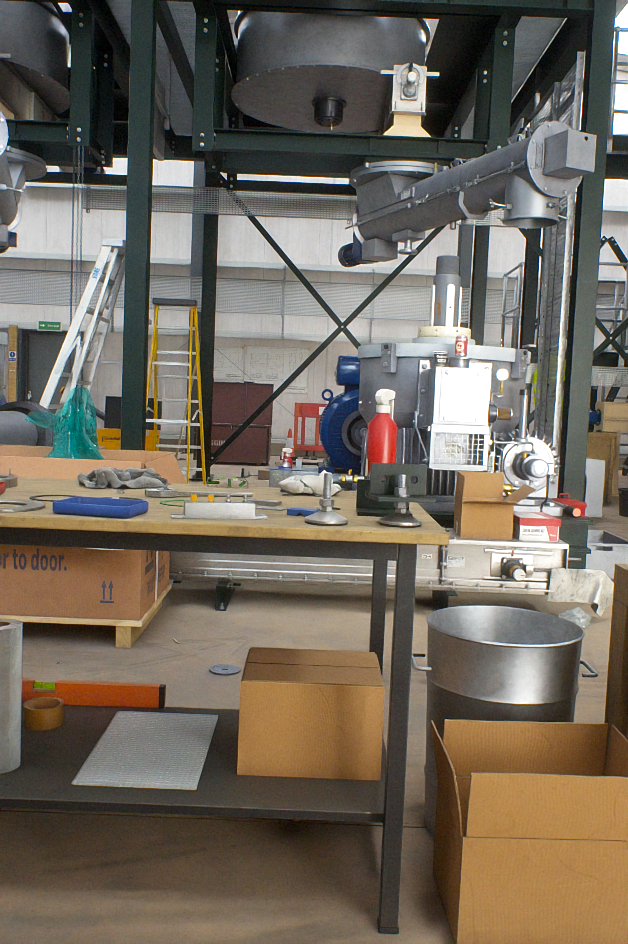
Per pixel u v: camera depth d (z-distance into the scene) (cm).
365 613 418.2
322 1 611.2
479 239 1029.7
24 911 167.3
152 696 217.7
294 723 180.6
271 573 419.1
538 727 183.3
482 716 190.8
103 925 164.0
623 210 1563.9
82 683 217.8
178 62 760.6
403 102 657.1
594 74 610.1
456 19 653.9
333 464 631.1
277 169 712.3
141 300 622.3
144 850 191.6
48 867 183.2
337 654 200.4
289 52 671.5
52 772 178.7
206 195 1025.5
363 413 526.4
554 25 692.6
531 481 480.7
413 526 159.8
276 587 468.3
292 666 189.9
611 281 1239.1
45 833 197.2
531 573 416.1
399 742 162.2
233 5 646.9
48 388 635.1
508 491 479.9
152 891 175.9
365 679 183.0
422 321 1599.0
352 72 675.2
